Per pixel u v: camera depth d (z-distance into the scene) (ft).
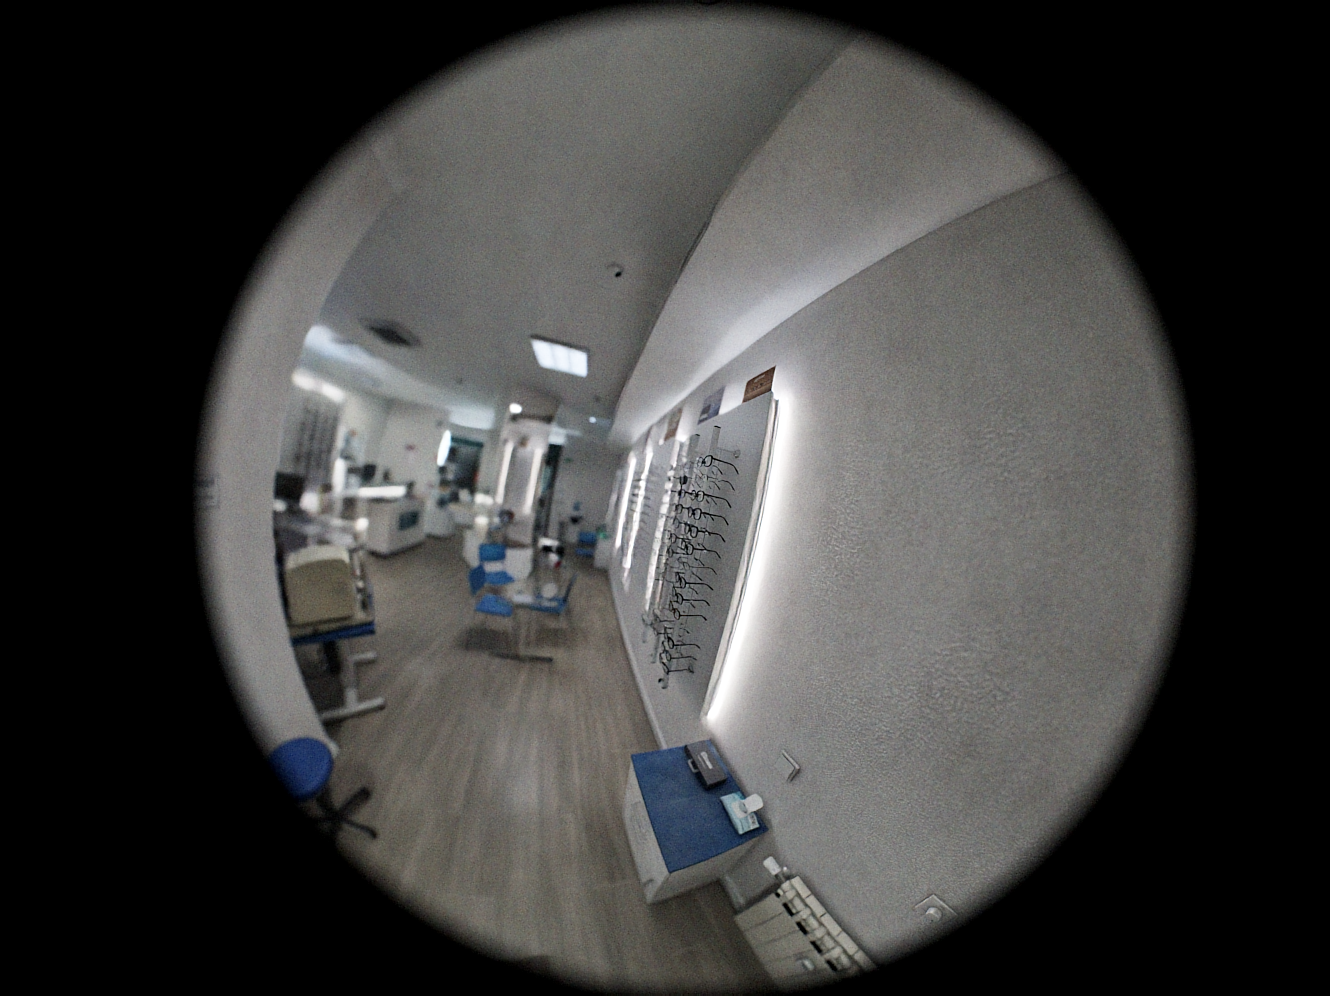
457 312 4.530
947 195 0.737
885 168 0.813
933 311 1.380
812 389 2.823
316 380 3.693
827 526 2.363
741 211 1.778
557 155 1.320
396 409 14.129
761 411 3.296
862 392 2.148
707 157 1.495
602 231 2.757
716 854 1.224
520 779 2.638
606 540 17.440
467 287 3.654
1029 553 0.767
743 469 3.471
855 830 0.922
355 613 2.297
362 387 9.788
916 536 1.527
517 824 1.747
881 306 1.893
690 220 2.519
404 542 8.963
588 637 8.745
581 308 4.927
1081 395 0.455
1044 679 0.470
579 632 8.898
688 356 5.366
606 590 13.862
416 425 15.403
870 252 1.788
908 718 1.130
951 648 1.073
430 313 4.282
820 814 1.256
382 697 2.418
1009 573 0.862
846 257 1.992
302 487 2.592
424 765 1.813
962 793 0.524
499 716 3.895
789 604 2.591
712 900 1.161
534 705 4.701
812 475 2.666
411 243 1.884
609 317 5.278
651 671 6.062
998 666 0.753
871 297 1.999
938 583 1.294
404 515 8.851
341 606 1.944
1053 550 0.631
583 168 1.590
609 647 8.485
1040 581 0.672
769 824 1.607
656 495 7.446
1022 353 0.776
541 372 8.973
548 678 5.879
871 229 1.502
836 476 2.360
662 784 2.122
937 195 0.795
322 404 4.340
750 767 2.250
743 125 1.029
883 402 1.922
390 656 3.531
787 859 1.164
